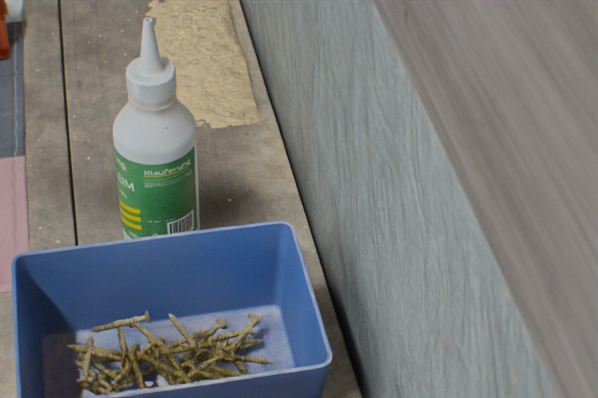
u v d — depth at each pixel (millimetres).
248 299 621
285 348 608
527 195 255
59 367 590
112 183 705
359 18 508
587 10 211
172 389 503
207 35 824
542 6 232
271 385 520
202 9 852
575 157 226
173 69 579
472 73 282
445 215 415
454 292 415
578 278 231
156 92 574
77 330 606
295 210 695
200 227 679
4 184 697
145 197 614
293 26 672
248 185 710
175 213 628
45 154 723
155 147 589
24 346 535
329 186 624
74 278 579
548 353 253
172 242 579
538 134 244
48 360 592
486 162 281
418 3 320
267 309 628
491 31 265
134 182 608
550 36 230
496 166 274
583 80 217
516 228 265
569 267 236
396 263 496
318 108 627
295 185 713
